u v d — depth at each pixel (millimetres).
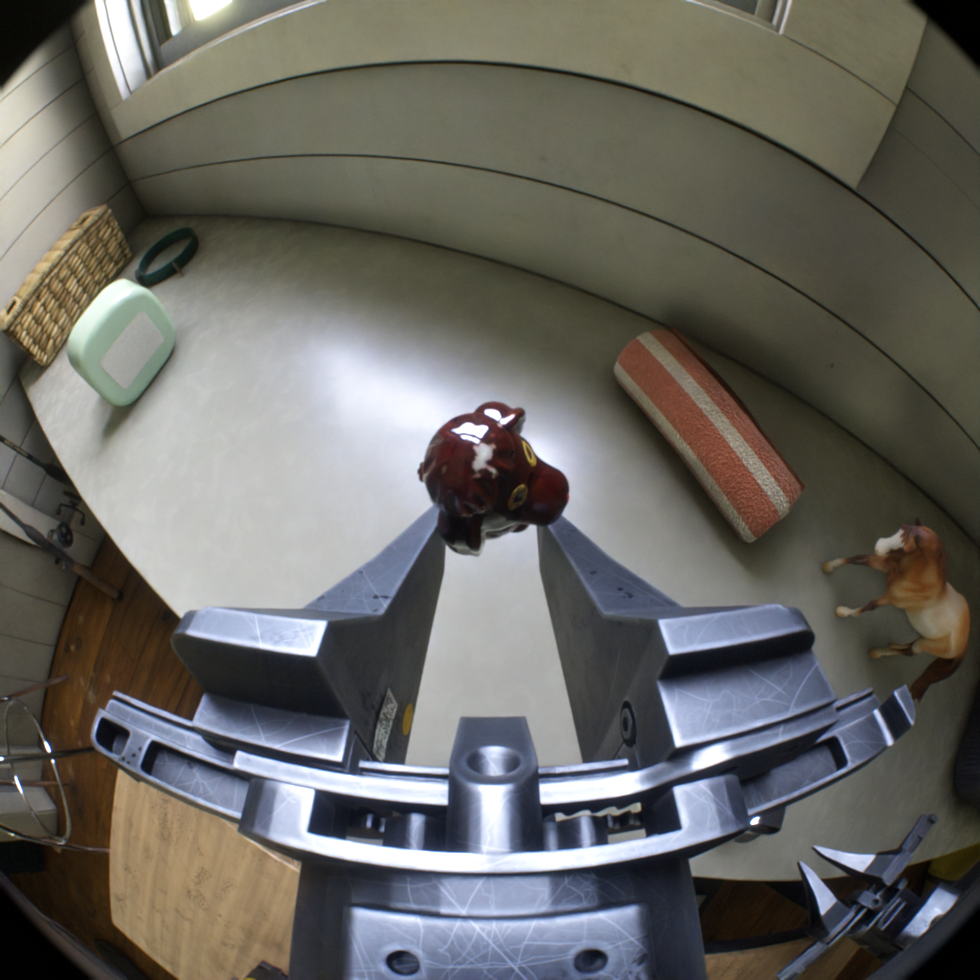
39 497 576
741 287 316
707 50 130
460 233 420
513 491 81
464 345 388
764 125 162
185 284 447
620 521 326
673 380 306
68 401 375
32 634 569
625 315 411
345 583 80
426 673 281
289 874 191
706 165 231
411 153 335
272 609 62
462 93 252
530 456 87
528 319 403
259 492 329
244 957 132
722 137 201
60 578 687
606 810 240
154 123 294
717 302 347
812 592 302
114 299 270
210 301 427
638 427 358
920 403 268
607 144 256
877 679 264
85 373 270
